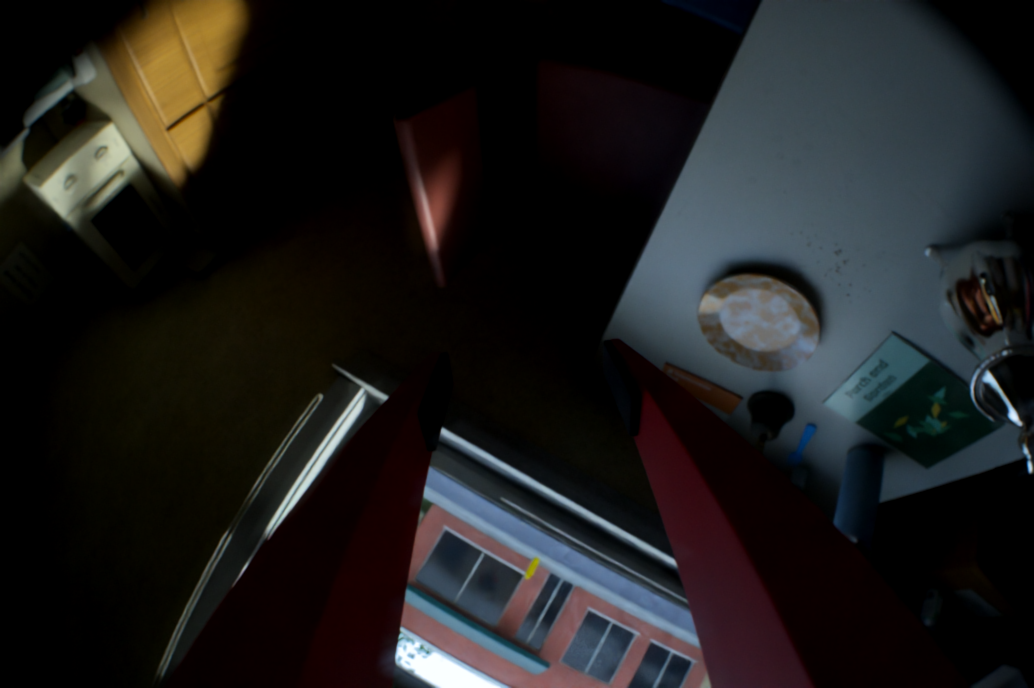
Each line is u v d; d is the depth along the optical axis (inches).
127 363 32.41
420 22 30.62
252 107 27.51
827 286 16.50
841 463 27.00
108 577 26.14
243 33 19.40
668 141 22.29
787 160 12.37
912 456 21.13
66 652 22.56
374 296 37.79
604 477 35.11
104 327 33.18
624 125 22.69
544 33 28.73
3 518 24.07
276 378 34.14
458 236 27.45
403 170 44.23
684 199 17.15
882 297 14.77
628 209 29.57
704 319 22.96
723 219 16.95
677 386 3.01
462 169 23.02
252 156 32.35
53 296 28.21
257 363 34.33
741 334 22.69
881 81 6.98
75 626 23.72
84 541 26.45
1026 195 5.83
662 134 22.00
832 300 16.96
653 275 22.89
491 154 46.66
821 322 18.55
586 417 36.51
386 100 44.27
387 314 37.32
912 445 20.45
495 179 45.06
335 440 33.78
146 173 25.33
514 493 36.29
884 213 11.42
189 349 33.85
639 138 23.15
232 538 28.99
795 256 16.29
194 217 30.79
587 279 41.31
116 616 25.28
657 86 18.80
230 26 17.62
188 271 36.63
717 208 16.59
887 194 10.64
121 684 23.42
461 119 19.68
